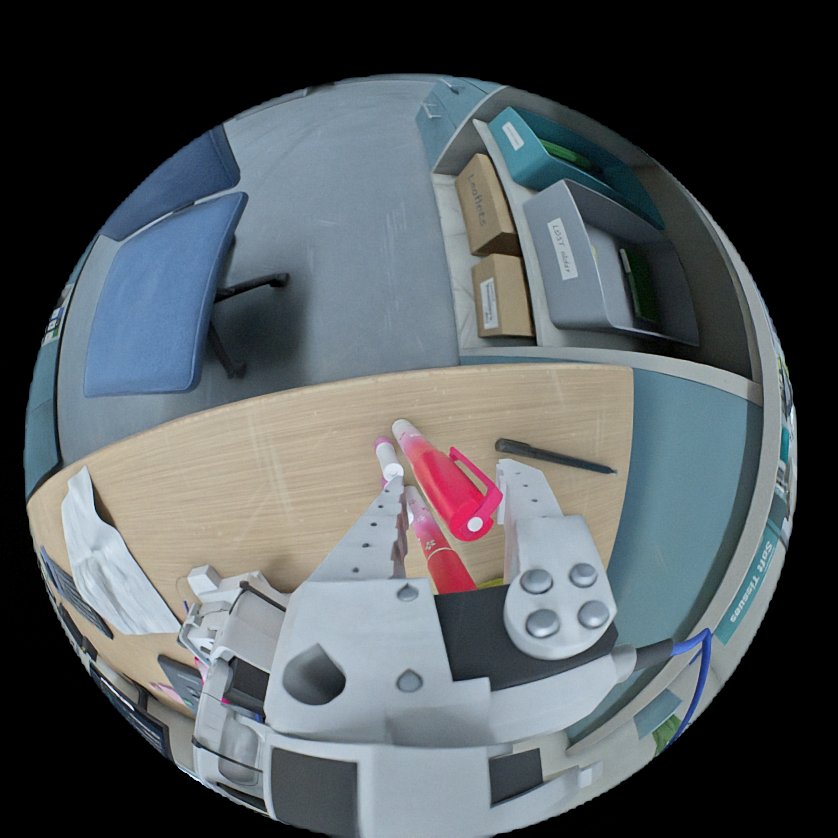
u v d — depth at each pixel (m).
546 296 0.429
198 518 0.206
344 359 0.883
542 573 0.051
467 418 0.221
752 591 0.088
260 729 0.089
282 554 0.227
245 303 0.763
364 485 0.222
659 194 0.193
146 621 0.213
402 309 0.866
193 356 0.405
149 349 0.358
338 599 0.057
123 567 0.193
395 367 0.917
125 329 0.328
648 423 0.255
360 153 0.614
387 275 0.823
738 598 0.123
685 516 0.203
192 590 0.207
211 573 0.214
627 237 0.383
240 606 0.157
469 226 0.677
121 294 0.289
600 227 0.386
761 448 0.076
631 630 0.269
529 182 0.327
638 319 0.470
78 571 0.139
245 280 0.736
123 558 0.192
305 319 0.823
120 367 0.345
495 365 0.216
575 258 0.316
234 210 0.321
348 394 0.202
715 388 0.143
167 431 0.181
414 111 0.494
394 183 0.700
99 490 0.172
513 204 0.372
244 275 0.729
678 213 0.183
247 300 0.762
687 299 0.337
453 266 0.747
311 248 0.748
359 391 0.202
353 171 0.652
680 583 0.196
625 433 0.254
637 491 0.286
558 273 0.372
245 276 0.731
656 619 0.224
